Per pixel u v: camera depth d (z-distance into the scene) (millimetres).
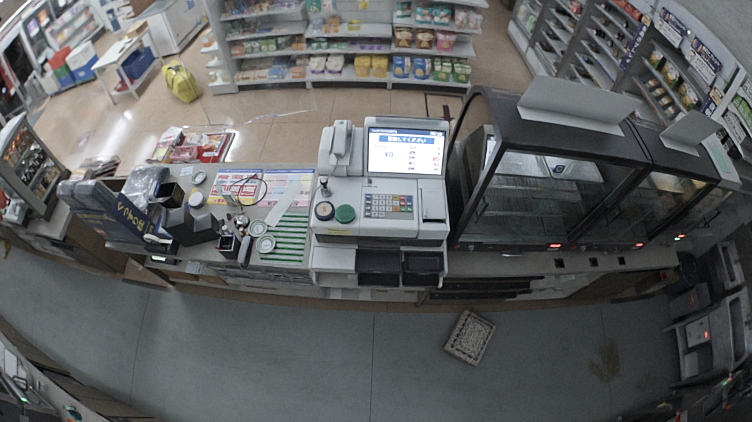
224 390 1656
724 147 947
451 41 2765
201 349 1787
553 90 740
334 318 1963
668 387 1526
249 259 1323
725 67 787
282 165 1612
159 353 1731
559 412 1586
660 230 1169
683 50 1134
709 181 775
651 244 1386
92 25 4817
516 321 1953
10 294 1662
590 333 1873
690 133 760
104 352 1651
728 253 1339
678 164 761
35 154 1199
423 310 2004
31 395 630
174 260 1653
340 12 2783
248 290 1940
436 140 1122
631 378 1641
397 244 1139
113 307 1862
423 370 1791
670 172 773
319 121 2935
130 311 1866
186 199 1486
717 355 1072
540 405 1628
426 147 1133
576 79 2773
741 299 1097
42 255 2008
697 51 986
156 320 1858
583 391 1646
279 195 1507
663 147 800
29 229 1318
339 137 1109
